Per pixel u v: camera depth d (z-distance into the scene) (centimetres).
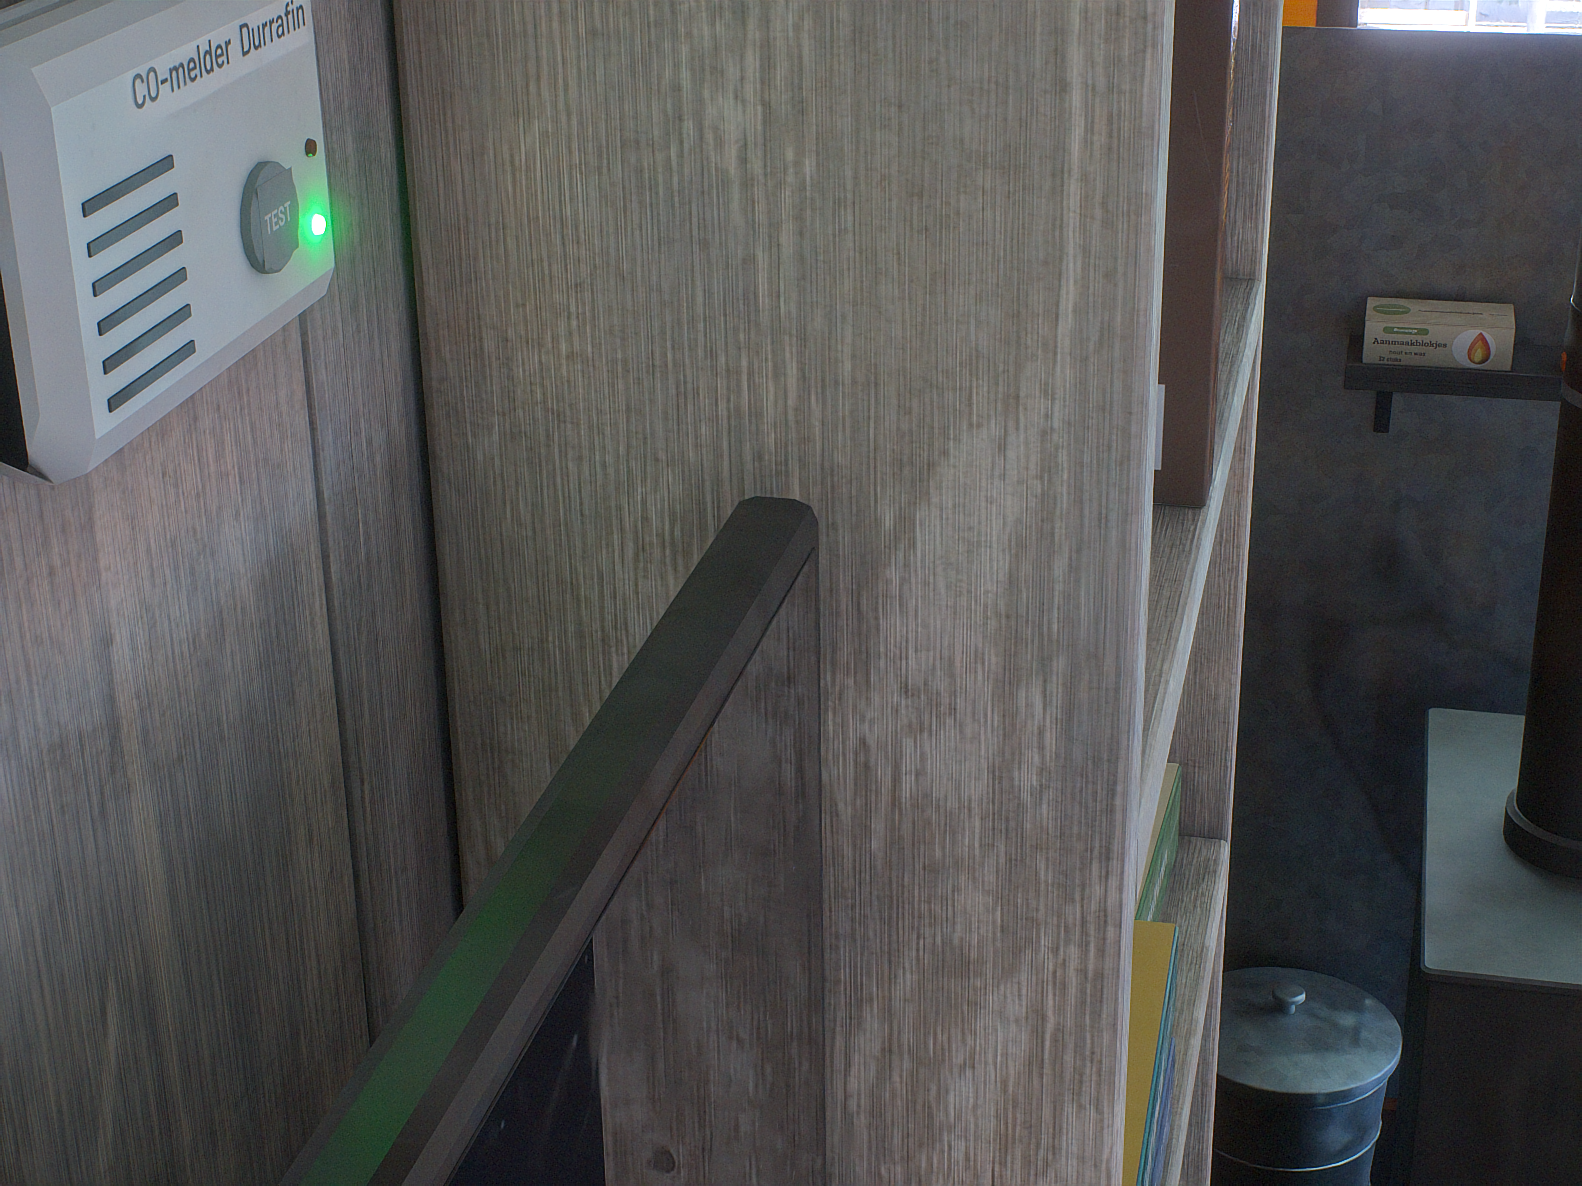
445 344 67.9
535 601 70.4
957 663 68.2
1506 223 259.2
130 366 45.6
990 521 66.4
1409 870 290.6
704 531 68.4
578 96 64.3
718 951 57.1
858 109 62.8
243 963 61.2
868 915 72.0
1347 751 286.5
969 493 66.2
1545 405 265.8
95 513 52.3
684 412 67.1
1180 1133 109.9
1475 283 262.4
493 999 43.5
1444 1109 211.5
